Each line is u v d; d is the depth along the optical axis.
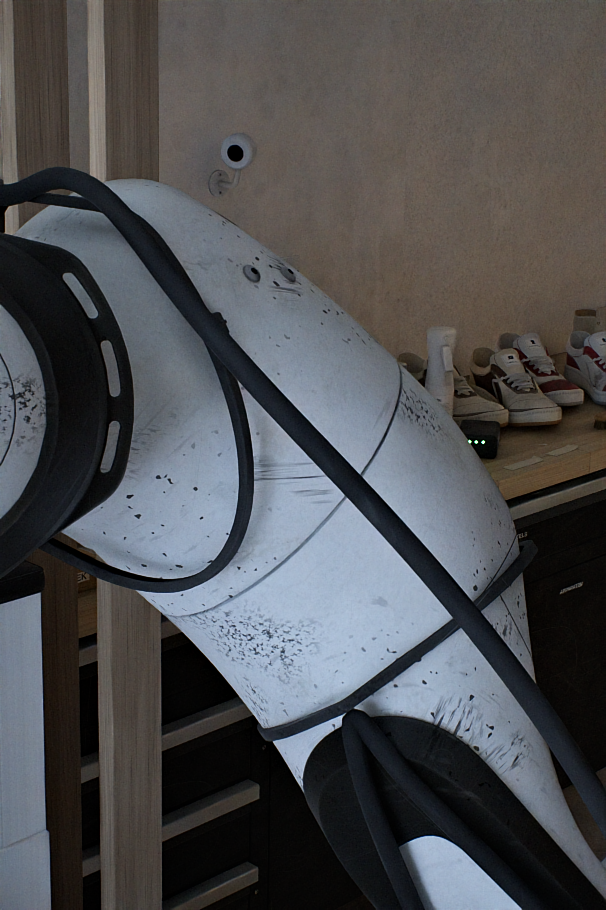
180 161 2.980
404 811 0.506
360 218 3.335
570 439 3.190
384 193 3.369
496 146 3.584
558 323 3.870
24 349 0.404
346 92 3.236
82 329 0.428
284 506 0.497
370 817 0.501
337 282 3.326
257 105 3.082
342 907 3.212
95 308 0.474
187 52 2.941
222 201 3.069
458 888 0.514
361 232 3.345
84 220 0.494
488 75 3.519
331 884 2.868
